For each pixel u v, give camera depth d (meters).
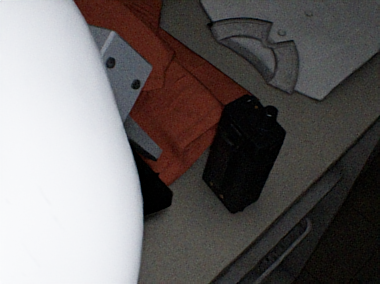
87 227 0.217
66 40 0.253
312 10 1.021
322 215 1.515
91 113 0.240
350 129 0.925
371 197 2.004
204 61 0.944
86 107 0.239
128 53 0.432
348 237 1.923
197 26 0.980
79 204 0.217
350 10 1.031
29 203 0.206
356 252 1.901
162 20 0.977
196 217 0.822
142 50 0.868
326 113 0.933
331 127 0.922
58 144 0.219
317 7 1.026
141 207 0.257
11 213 0.203
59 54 0.244
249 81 0.942
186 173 0.852
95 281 0.216
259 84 0.941
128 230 0.236
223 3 0.999
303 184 0.868
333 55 0.972
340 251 1.896
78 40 0.262
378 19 1.021
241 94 0.922
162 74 0.863
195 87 0.850
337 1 1.037
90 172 0.225
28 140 0.213
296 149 0.894
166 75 0.868
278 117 0.917
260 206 0.843
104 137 0.240
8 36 0.231
